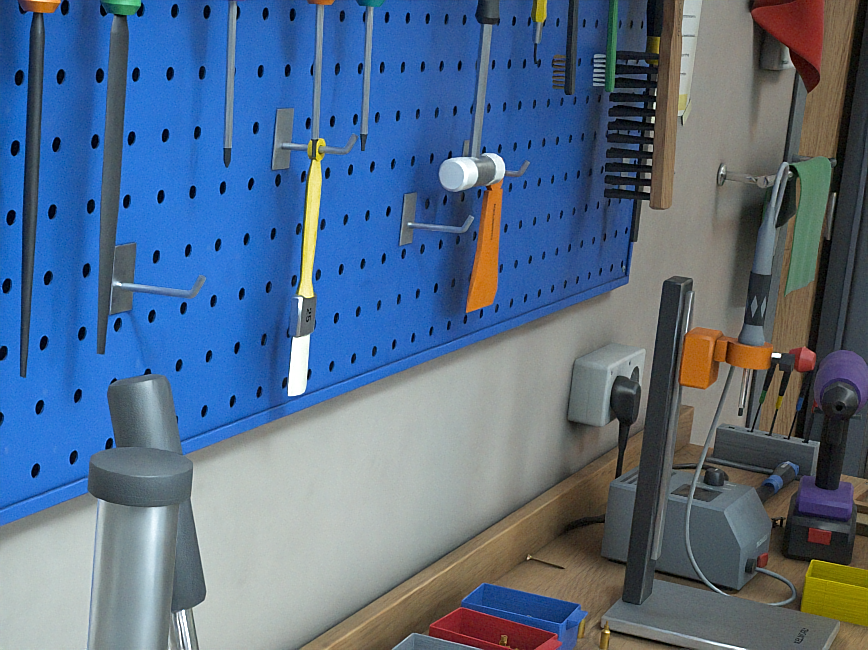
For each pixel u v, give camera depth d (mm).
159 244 1152
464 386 1727
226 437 1271
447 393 1690
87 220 1074
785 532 2007
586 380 2016
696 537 1881
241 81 1211
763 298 1685
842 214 3893
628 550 1756
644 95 1884
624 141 1875
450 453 1724
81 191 1063
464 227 1475
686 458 2386
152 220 1139
